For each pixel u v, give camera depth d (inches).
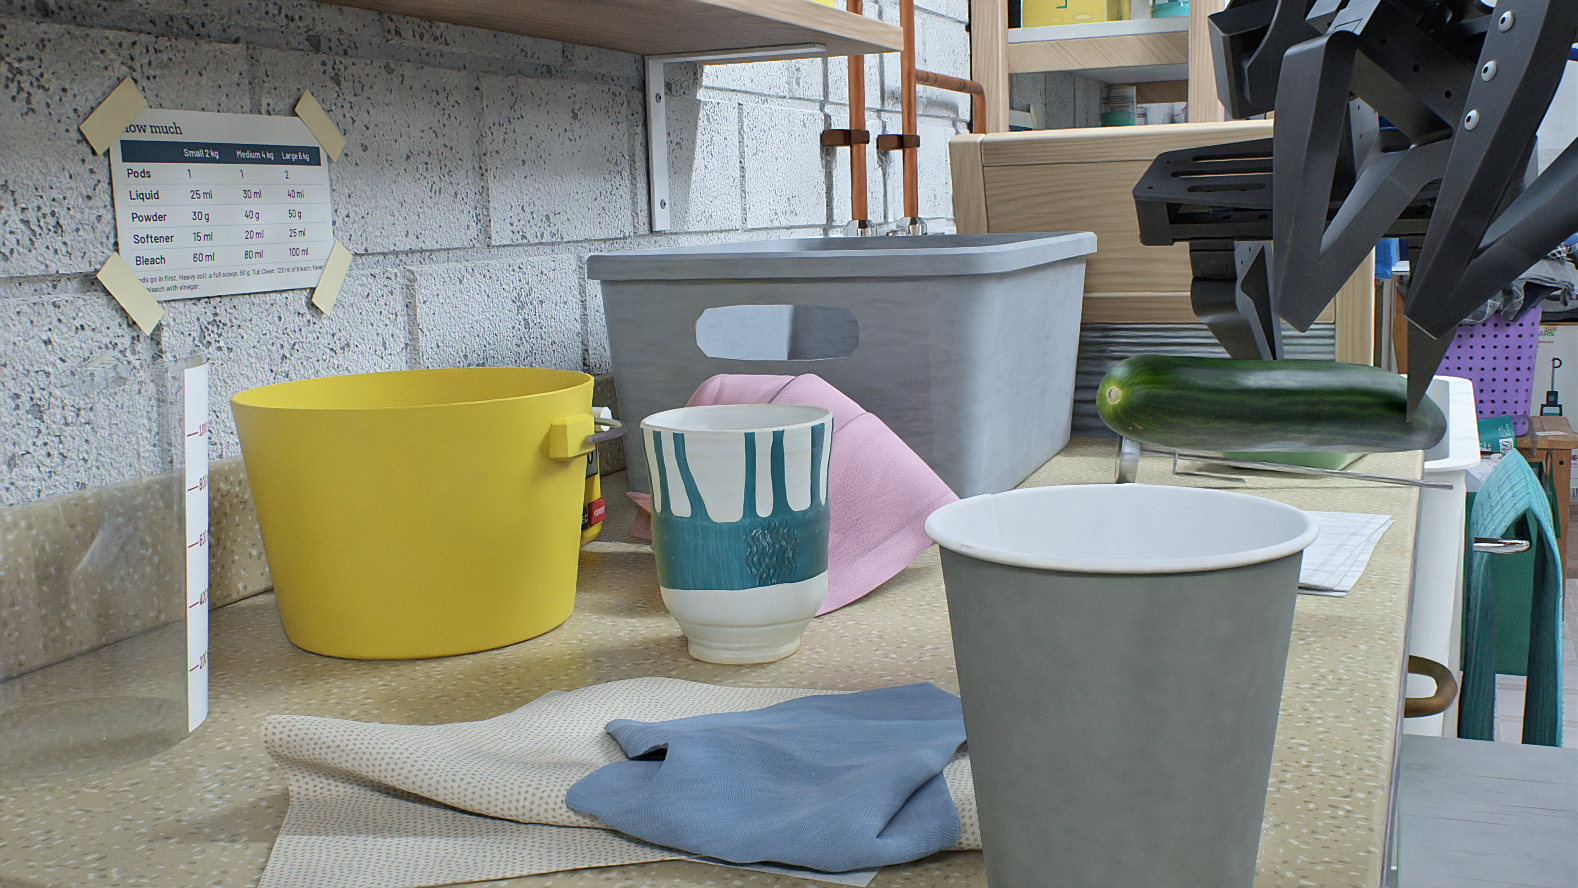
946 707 22.23
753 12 37.22
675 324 35.77
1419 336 24.42
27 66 26.20
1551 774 33.80
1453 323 13.79
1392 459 42.09
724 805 17.66
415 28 36.05
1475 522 55.08
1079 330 44.72
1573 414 202.54
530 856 17.67
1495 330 148.91
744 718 21.95
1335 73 16.01
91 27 27.46
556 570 27.08
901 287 33.66
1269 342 26.68
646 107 46.54
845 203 61.94
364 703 23.67
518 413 25.52
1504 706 126.13
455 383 30.73
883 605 28.47
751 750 18.39
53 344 26.91
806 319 48.51
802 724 19.53
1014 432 37.85
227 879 17.46
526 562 26.35
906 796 17.69
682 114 48.73
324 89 33.25
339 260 33.58
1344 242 16.05
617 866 17.47
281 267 31.86
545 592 26.91
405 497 25.03
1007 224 47.68
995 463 36.24
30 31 26.24
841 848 16.78
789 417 26.53
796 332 48.40
